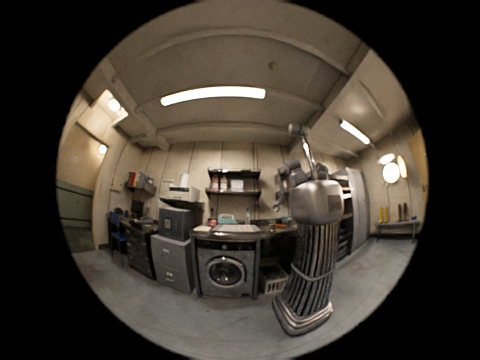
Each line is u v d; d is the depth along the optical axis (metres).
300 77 0.568
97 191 0.491
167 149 1.667
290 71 0.533
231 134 1.636
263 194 1.569
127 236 0.631
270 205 1.525
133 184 1.241
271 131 1.358
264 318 0.303
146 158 1.620
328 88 0.555
